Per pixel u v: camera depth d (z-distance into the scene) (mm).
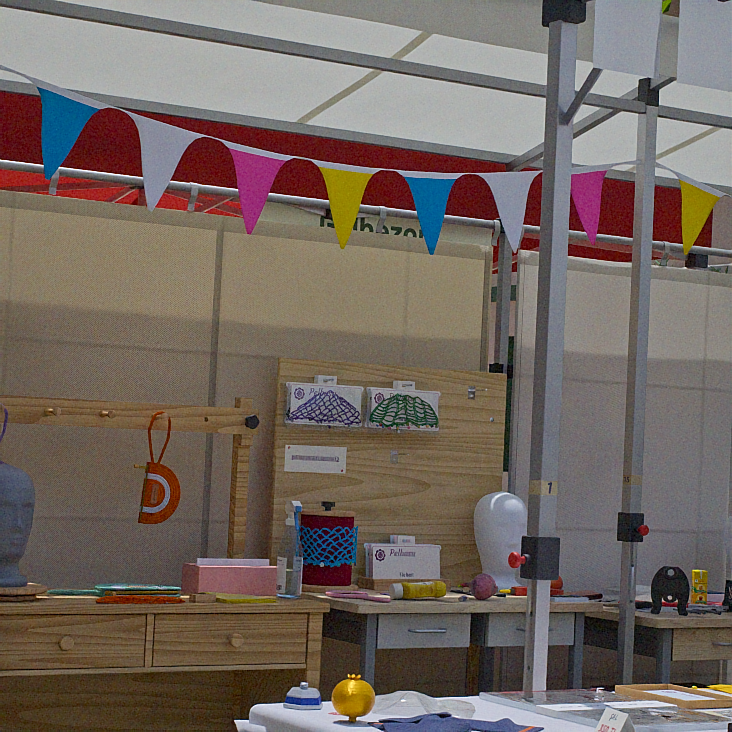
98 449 5101
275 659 4729
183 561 5229
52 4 4332
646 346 5228
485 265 5772
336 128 5485
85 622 4464
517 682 5814
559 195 3526
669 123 5665
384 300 5579
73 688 4866
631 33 3247
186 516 5235
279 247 5393
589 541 5966
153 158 4463
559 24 3537
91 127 5329
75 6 4362
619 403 6035
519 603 5086
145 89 5110
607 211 6285
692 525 6191
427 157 5914
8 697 4774
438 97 5317
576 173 5117
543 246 3537
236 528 5101
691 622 5204
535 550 3487
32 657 4395
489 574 5467
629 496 5198
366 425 5399
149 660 4549
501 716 3135
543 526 3499
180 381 5230
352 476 5399
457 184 5975
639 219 5236
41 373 5019
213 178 5525
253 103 5264
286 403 5289
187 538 5236
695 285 6208
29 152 5232
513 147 5772
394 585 5012
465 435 5604
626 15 3242
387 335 5584
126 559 5141
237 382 5323
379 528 5444
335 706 2980
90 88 5076
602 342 6000
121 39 4773
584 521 5958
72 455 5062
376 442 5442
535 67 5171
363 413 5420
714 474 6244
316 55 4695
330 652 5472
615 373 6027
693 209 5332
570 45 3543
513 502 5451
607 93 5408
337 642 5485
